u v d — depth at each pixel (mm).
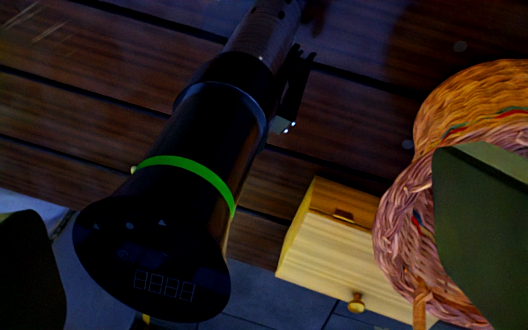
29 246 71
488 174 57
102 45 557
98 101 617
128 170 690
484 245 61
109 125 640
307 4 468
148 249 236
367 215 580
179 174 243
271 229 701
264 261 756
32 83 623
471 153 66
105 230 236
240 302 2252
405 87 502
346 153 577
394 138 547
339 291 644
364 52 487
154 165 251
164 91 580
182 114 291
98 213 231
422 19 451
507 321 58
